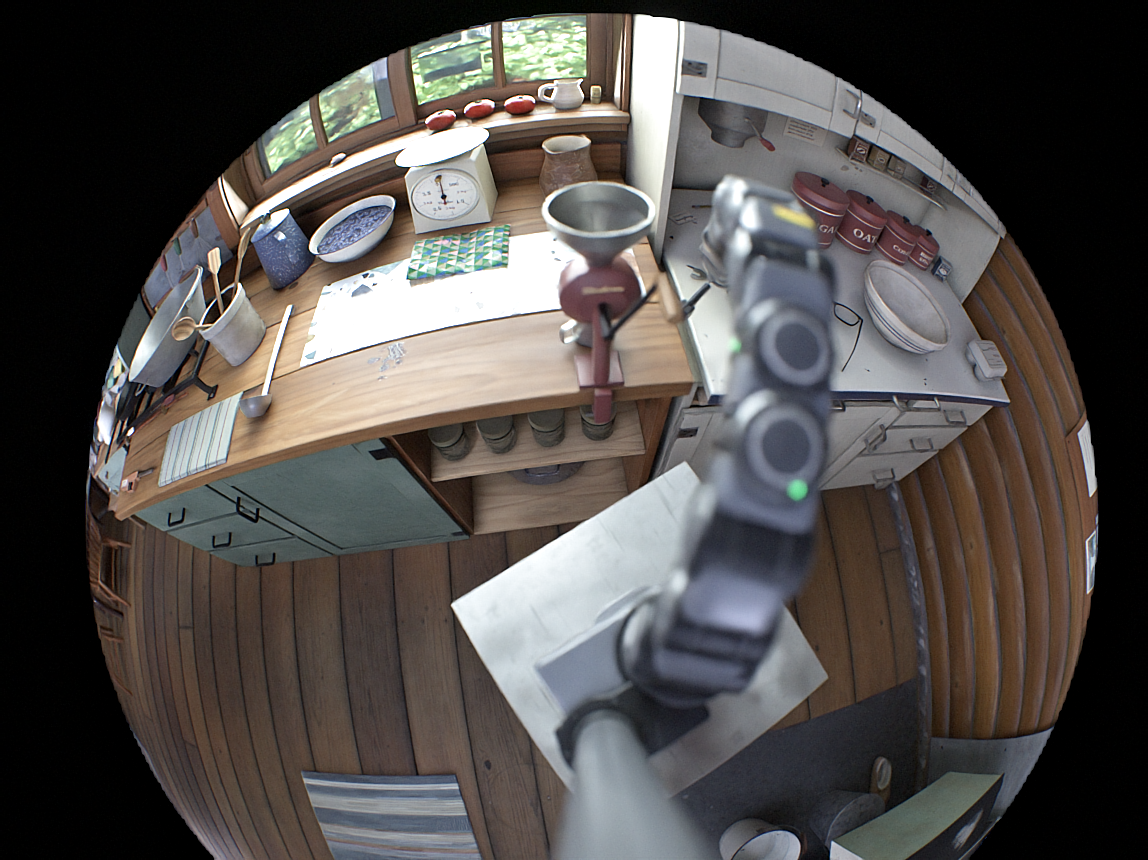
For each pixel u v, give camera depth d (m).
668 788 0.548
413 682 1.359
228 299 0.598
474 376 0.653
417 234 0.763
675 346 0.668
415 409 0.638
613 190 0.410
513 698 0.586
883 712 1.304
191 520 0.855
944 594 1.219
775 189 0.256
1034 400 0.637
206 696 1.280
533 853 1.194
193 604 1.397
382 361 0.665
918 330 0.730
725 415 0.267
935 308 0.675
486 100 0.609
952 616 1.156
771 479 0.230
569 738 0.396
